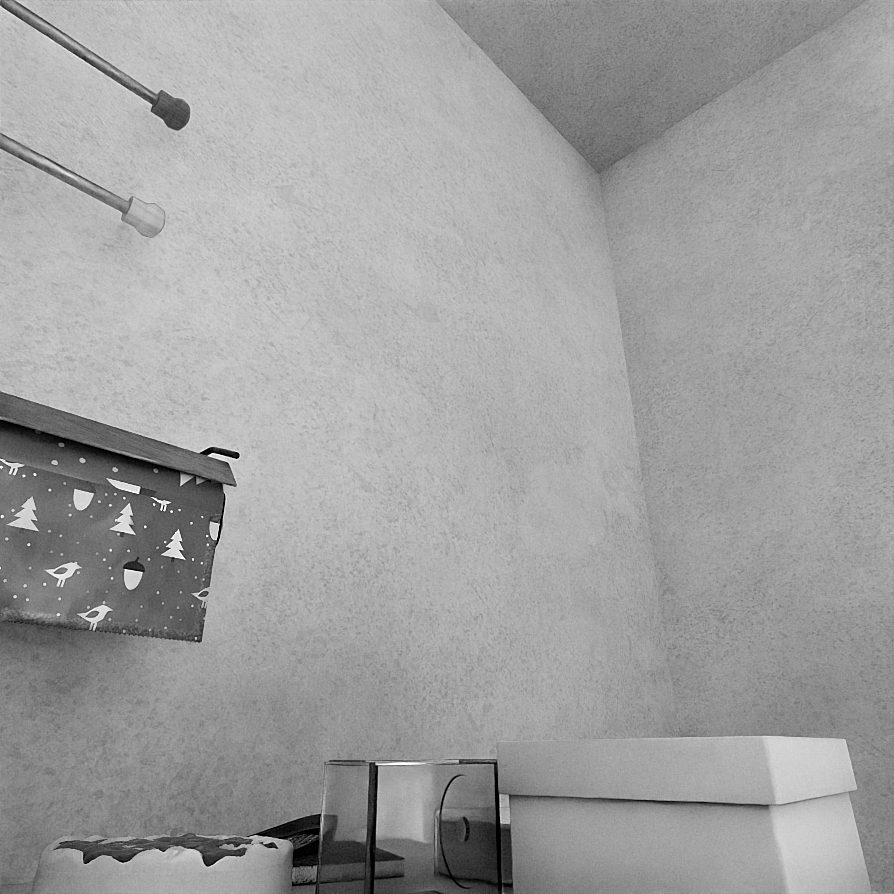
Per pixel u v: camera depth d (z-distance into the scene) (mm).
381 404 899
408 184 1114
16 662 509
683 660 1252
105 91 727
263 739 634
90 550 448
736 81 1581
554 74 1561
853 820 370
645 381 1508
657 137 1717
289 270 849
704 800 297
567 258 1501
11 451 431
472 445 1022
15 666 507
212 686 614
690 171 1606
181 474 518
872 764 1004
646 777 317
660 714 1189
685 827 302
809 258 1324
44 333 600
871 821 984
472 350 1102
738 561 1238
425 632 830
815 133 1401
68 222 649
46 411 458
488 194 1314
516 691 922
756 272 1397
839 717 1052
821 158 1374
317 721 682
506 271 1272
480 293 1177
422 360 995
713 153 1574
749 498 1260
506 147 1443
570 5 1417
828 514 1154
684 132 1658
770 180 1442
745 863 283
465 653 871
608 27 1460
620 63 1537
